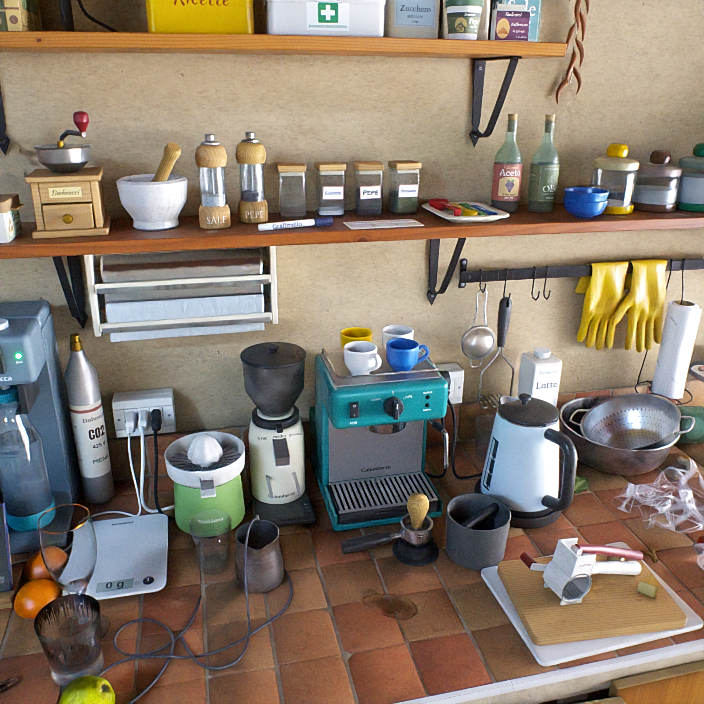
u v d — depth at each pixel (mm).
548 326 1581
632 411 1590
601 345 1584
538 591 1108
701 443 1601
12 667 983
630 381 1698
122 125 1213
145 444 1440
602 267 1508
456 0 1089
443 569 1198
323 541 1269
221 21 1064
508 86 1219
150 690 951
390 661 1006
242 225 1210
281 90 1254
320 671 986
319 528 1305
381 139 1331
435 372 1250
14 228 1106
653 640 1044
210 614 1091
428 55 1203
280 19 1065
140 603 1114
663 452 1418
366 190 1268
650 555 1232
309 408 1513
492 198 1355
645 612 1063
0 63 1133
